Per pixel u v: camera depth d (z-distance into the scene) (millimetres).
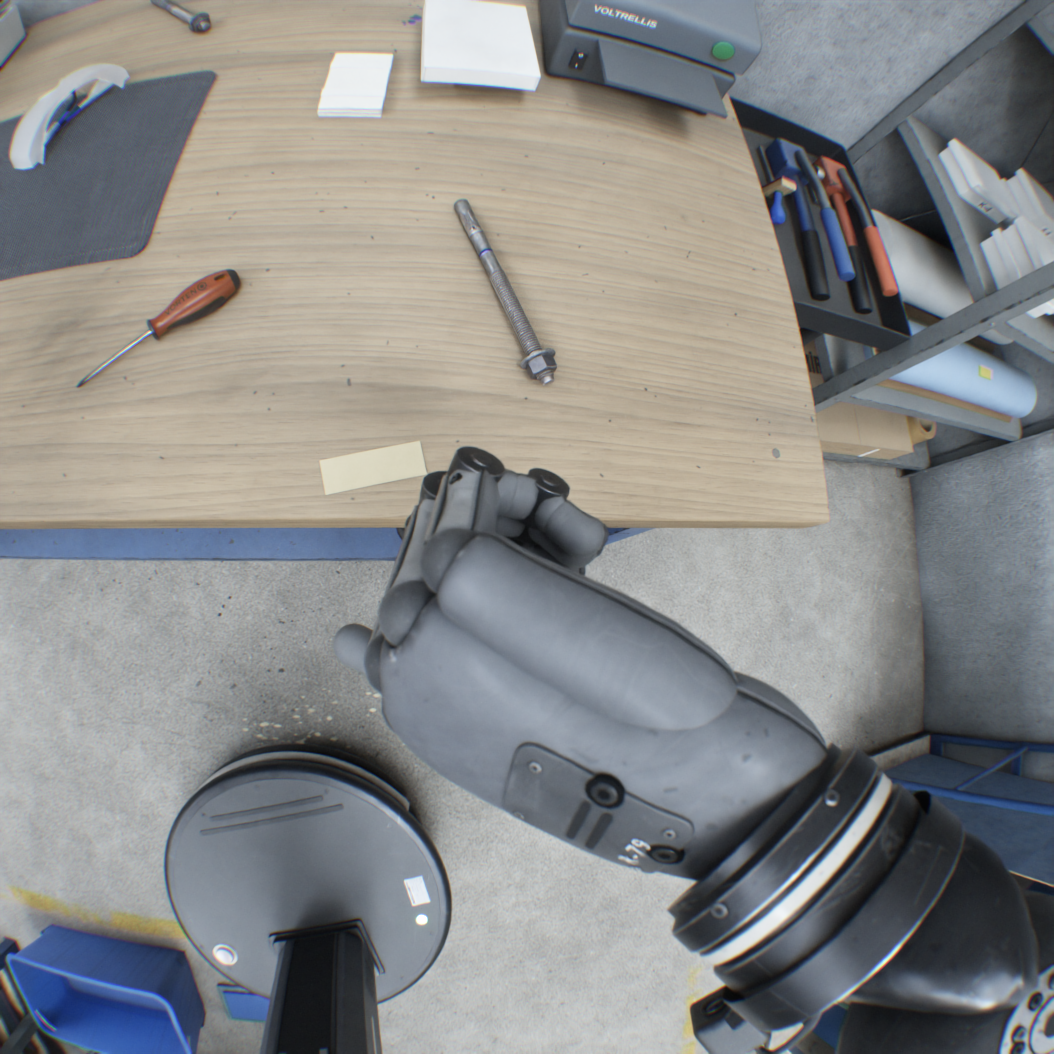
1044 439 1157
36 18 301
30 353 315
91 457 326
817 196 693
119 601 1022
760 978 83
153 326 332
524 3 505
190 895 753
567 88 490
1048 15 310
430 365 406
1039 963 54
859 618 1540
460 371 412
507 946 1136
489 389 416
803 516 480
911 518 1670
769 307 508
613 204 476
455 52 400
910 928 70
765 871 88
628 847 112
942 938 66
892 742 1528
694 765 102
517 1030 1097
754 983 85
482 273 428
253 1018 905
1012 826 888
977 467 1408
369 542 1006
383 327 400
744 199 528
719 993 159
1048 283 507
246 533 946
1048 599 1151
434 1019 1051
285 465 368
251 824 813
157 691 1021
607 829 112
